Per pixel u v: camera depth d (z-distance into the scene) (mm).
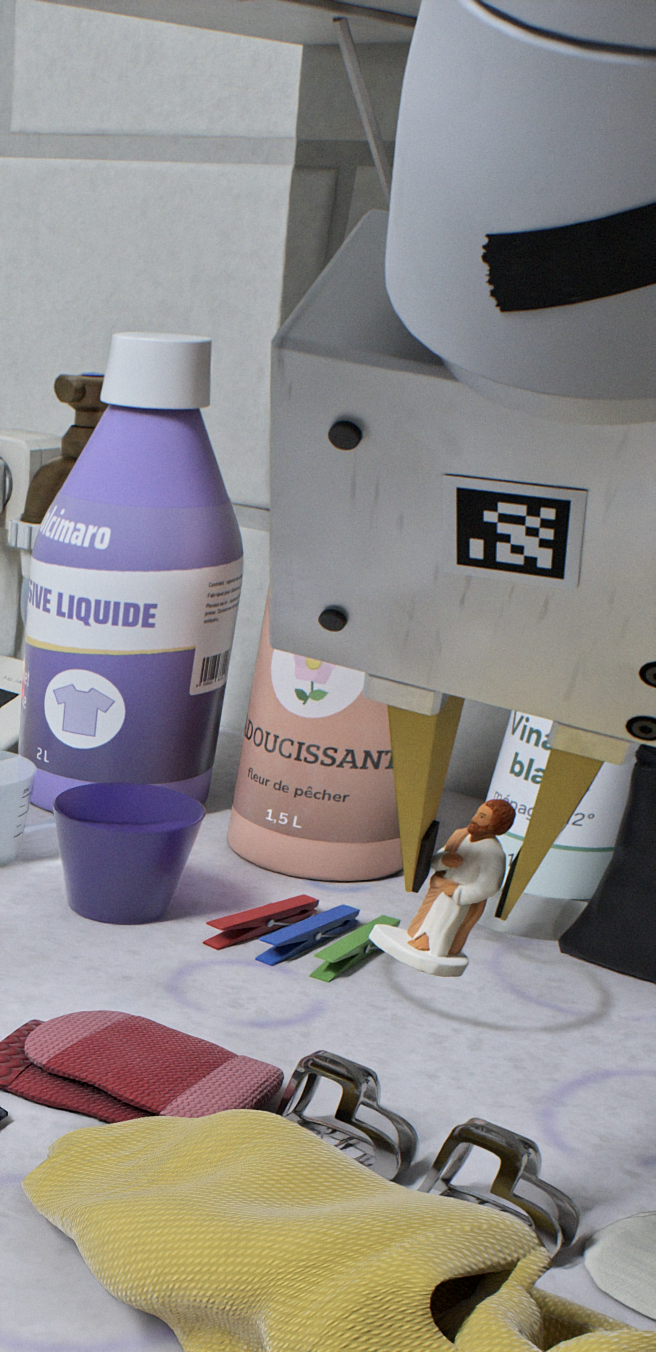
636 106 183
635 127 186
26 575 935
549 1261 408
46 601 777
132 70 844
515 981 684
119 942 702
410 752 368
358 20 633
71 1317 464
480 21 188
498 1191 494
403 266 228
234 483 918
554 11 179
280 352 259
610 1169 550
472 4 188
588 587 278
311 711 722
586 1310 451
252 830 780
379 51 753
